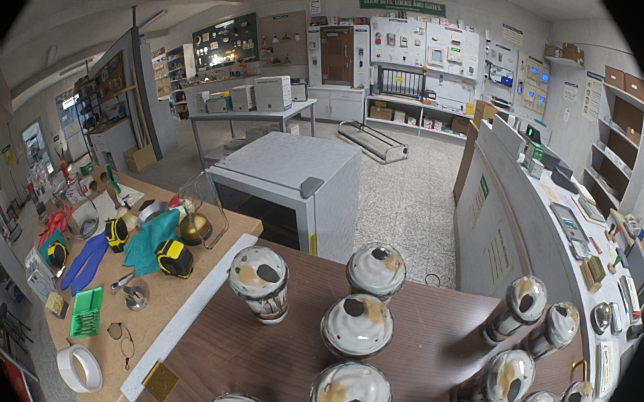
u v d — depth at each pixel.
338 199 0.883
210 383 0.241
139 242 0.477
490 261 0.881
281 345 0.302
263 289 0.258
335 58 3.544
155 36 4.077
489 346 0.250
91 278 0.377
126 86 2.401
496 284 0.747
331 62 3.616
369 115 3.827
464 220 1.492
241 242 0.479
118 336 0.283
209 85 4.412
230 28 3.870
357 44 3.245
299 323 0.333
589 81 0.891
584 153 1.341
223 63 4.475
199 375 0.248
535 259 0.500
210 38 4.158
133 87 2.309
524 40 1.882
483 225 1.090
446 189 2.214
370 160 2.743
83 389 0.129
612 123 0.565
